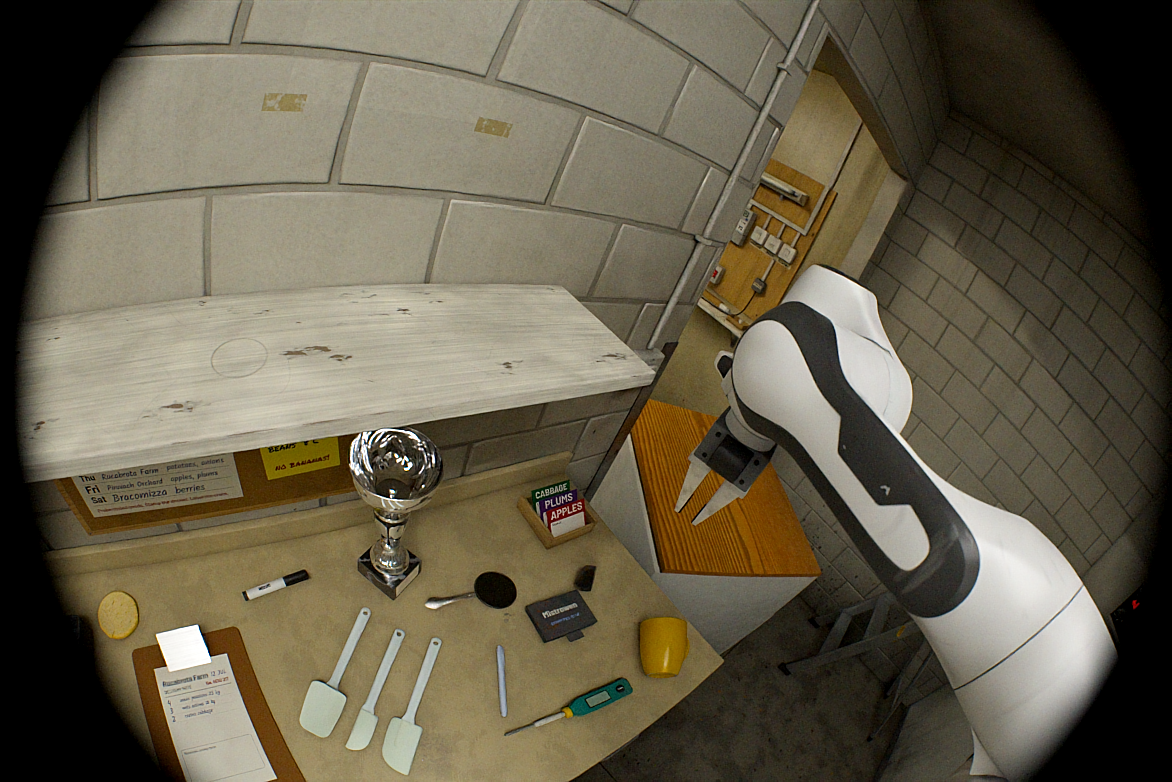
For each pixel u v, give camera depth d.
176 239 0.285
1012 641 0.128
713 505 0.523
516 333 0.534
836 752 1.351
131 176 0.207
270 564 0.569
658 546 1.161
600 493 1.626
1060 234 1.033
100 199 0.191
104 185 0.186
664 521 1.233
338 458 0.609
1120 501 0.855
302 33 0.250
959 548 0.163
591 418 1.040
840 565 2.021
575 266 0.705
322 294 0.440
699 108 0.621
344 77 0.313
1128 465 0.836
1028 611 0.128
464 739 0.492
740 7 0.502
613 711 0.620
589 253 0.705
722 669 1.674
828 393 0.255
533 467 0.975
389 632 0.592
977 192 1.313
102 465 0.167
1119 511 0.853
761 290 2.208
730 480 0.463
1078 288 1.008
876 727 1.493
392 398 0.365
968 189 1.347
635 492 1.347
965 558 0.159
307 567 0.607
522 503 0.914
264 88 0.263
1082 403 1.040
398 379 0.387
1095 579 0.850
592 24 0.426
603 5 0.414
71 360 0.184
